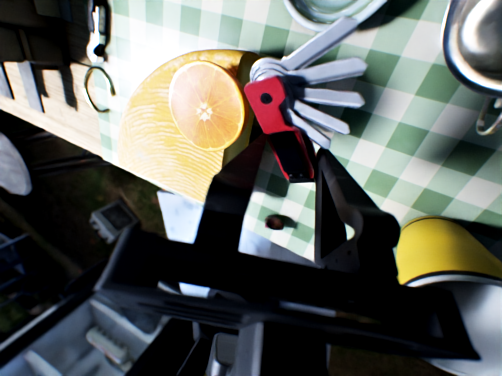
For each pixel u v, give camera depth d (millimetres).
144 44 298
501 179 208
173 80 192
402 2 188
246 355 98
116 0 289
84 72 360
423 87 204
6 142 893
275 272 97
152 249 93
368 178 253
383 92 217
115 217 1658
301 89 132
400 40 198
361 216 110
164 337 1311
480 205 222
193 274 114
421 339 87
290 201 304
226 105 184
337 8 198
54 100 416
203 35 263
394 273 106
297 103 137
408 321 113
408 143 225
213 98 186
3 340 3123
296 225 315
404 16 191
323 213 150
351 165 255
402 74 206
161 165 282
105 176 1720
